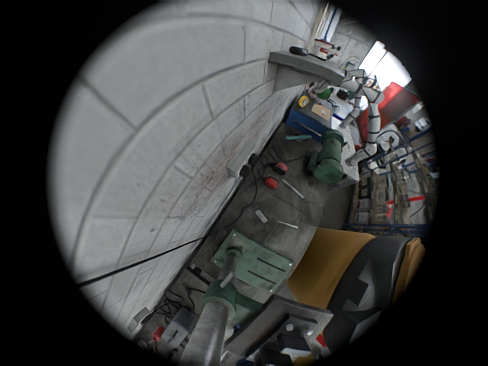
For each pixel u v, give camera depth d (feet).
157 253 0.613
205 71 0.289
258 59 0.453
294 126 2.917
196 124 0.457
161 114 0.270
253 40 0.303
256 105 0.898
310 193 2.022
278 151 2.398
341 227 3.932
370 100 0.886
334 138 1.693
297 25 0.374
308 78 0.637
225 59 0.306
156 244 0.568
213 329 0.222
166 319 0.879
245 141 1.224
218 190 1.309
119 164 0.209
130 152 0.233
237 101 0.618
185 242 1.123
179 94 0.279
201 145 0.590
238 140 1.032
